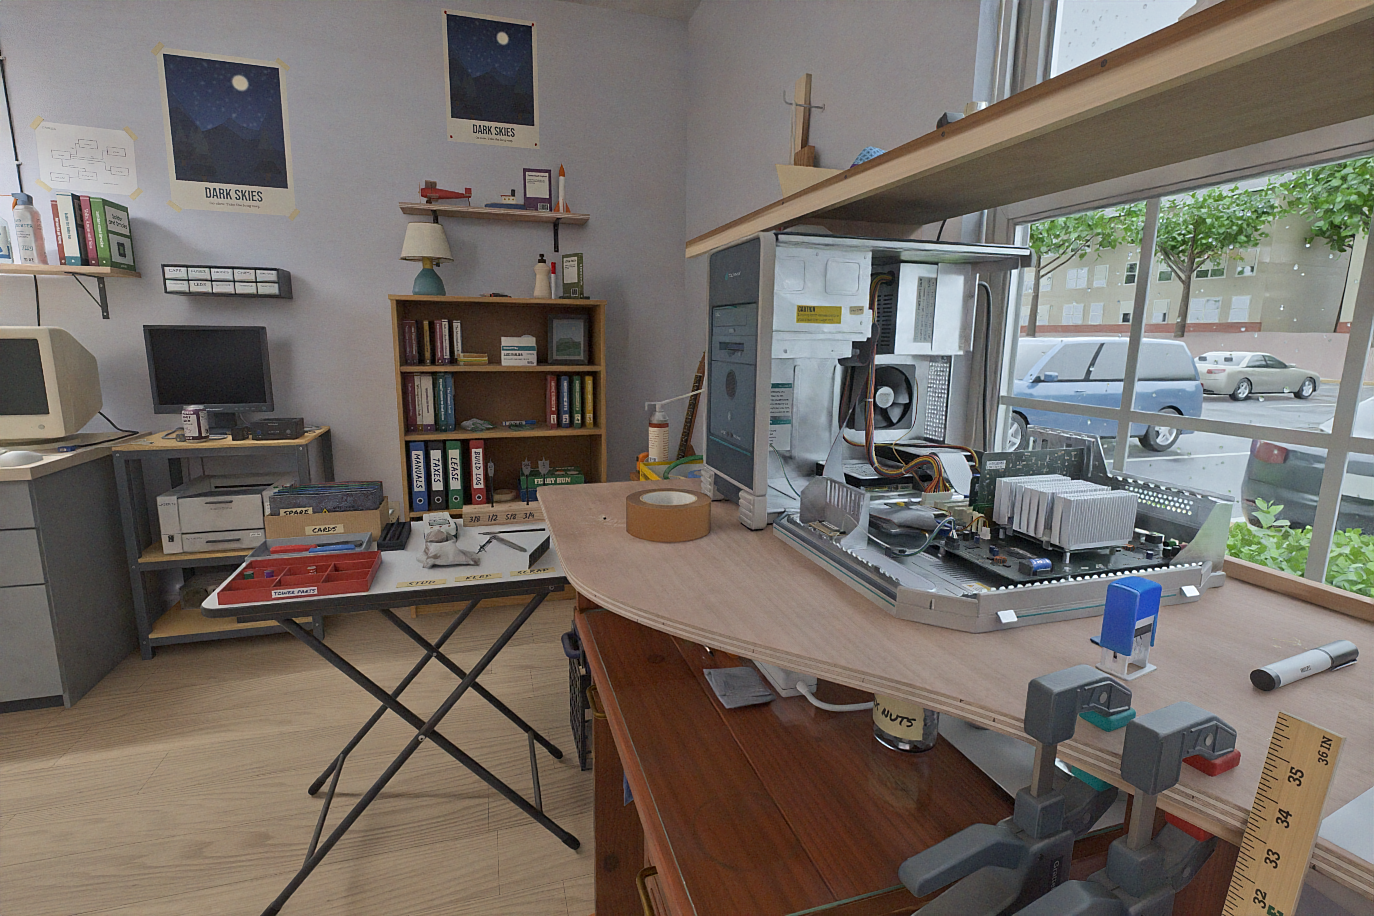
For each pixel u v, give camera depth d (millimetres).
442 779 1641
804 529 880
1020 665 561
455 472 2532
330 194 2501
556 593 2753
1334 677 546
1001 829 455
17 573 1822
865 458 1218
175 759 1706
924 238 1367
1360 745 454
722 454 1050
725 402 1031
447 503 2643
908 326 1097
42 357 1938
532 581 1222
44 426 1967
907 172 747
